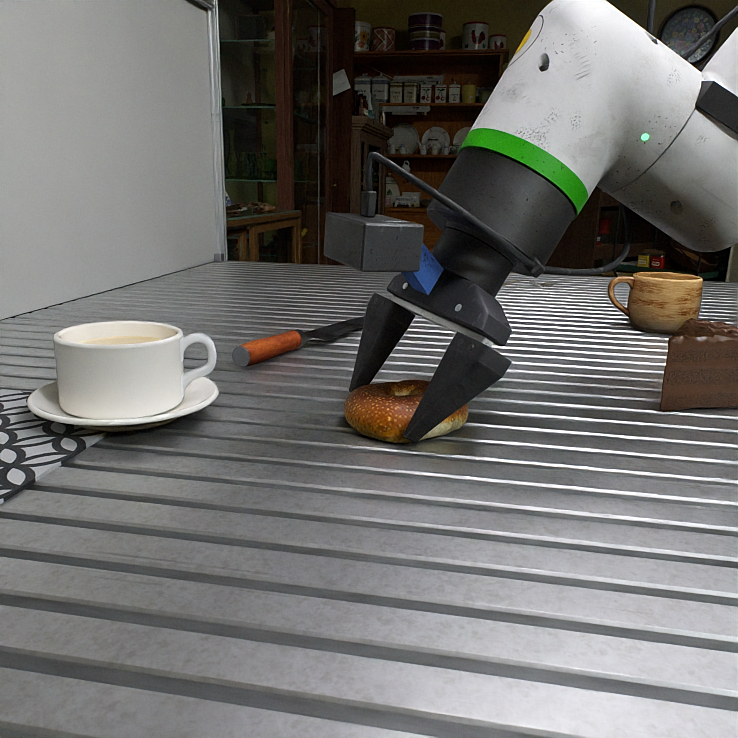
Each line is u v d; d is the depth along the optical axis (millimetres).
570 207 473
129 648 267
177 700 241
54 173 952
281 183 2630
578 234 3577
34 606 302
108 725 230
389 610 294
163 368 493
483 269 477
